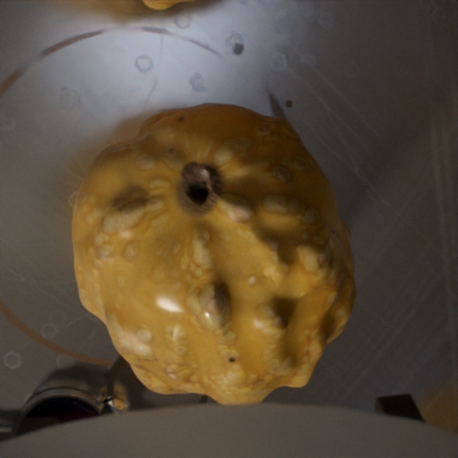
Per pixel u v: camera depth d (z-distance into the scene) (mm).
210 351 161
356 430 54
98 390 219
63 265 210
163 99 208
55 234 208
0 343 211
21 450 55
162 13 203
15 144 201
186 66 208
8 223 205
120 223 156
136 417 58
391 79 221
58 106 202
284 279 155
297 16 212
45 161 204
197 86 209
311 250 155
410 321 237
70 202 208
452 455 52
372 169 225
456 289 239
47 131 203
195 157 156
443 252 235
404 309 236
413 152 227
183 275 153
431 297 237
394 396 90
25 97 200
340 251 163
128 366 220
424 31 220
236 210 150
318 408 60
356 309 232
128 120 207
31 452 54
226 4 207
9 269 207
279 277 154
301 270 156
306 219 156
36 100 200
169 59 206
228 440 51
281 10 210
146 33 203
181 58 207
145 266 155
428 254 234
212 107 166
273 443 51
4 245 206
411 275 234
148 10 202
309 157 163
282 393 232
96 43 201
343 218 226
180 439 52
